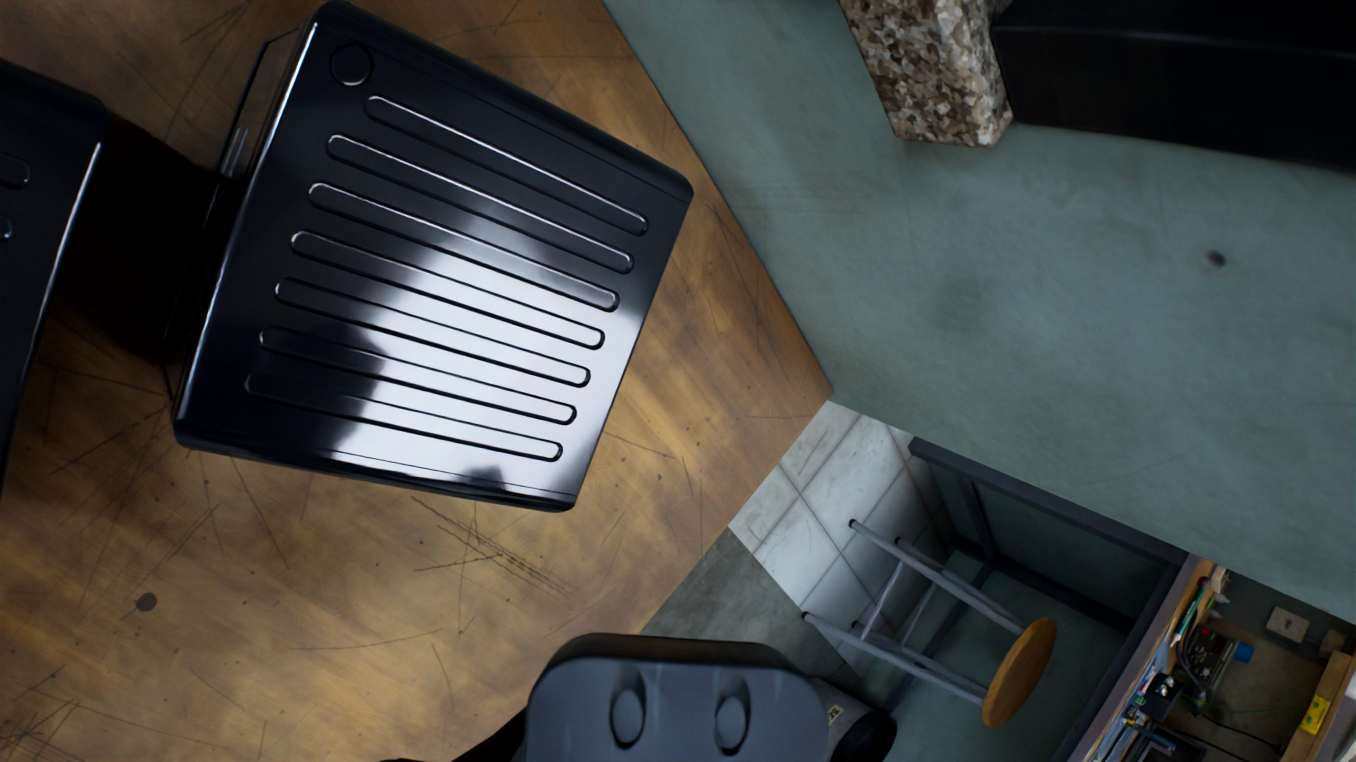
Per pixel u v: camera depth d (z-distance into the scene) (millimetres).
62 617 213
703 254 328
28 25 165
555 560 329
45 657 212
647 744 114
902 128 188
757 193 306
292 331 174
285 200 163
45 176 131
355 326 182
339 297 179
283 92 156
